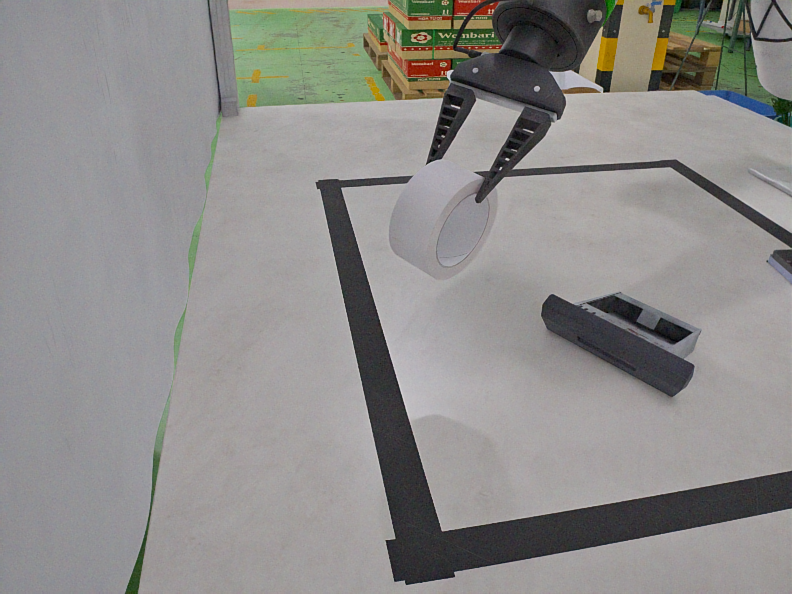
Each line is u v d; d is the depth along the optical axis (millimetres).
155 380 597
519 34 603
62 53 414
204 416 612
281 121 1476
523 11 595
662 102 1654
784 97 1140
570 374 670
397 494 531
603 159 1258
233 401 631
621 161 1249
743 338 727
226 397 636
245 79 5370
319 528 501
